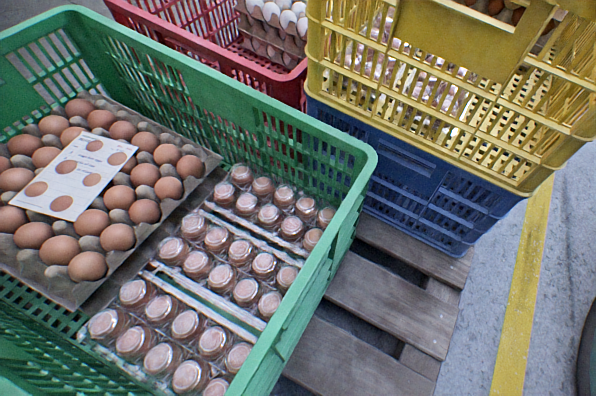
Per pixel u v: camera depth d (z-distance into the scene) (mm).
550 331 841
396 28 413
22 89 567
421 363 651
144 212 530
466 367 760
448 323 686
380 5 722
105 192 556
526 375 774
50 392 325
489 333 811
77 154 564
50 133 586
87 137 584
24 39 539
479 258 918
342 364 611
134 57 610
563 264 955
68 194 524
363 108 546
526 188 512
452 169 548
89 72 1029
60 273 469
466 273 753
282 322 364
